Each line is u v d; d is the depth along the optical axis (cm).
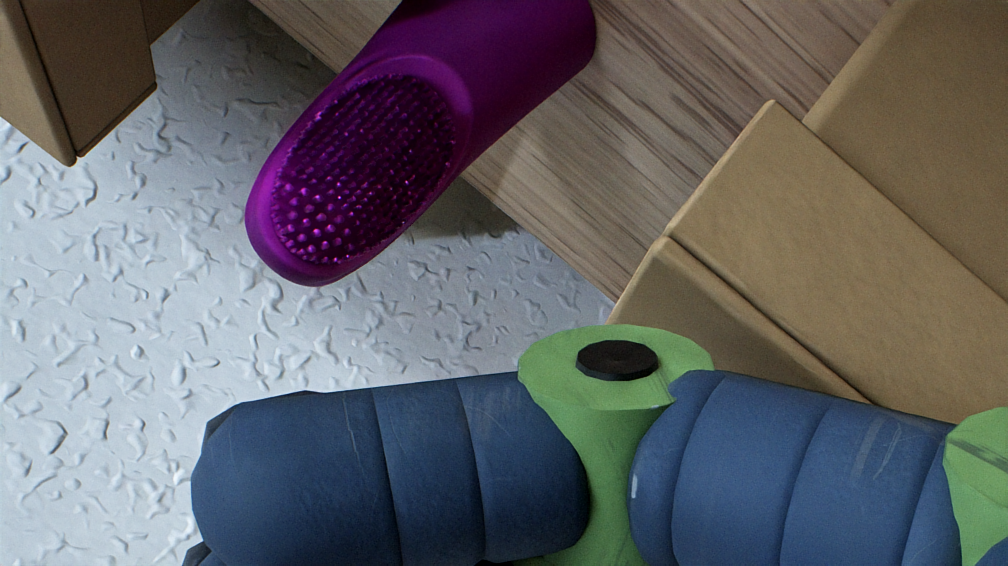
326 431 7.0
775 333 9.6
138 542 20.6
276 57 22.7
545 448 7.3
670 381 7.6
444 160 15.6
